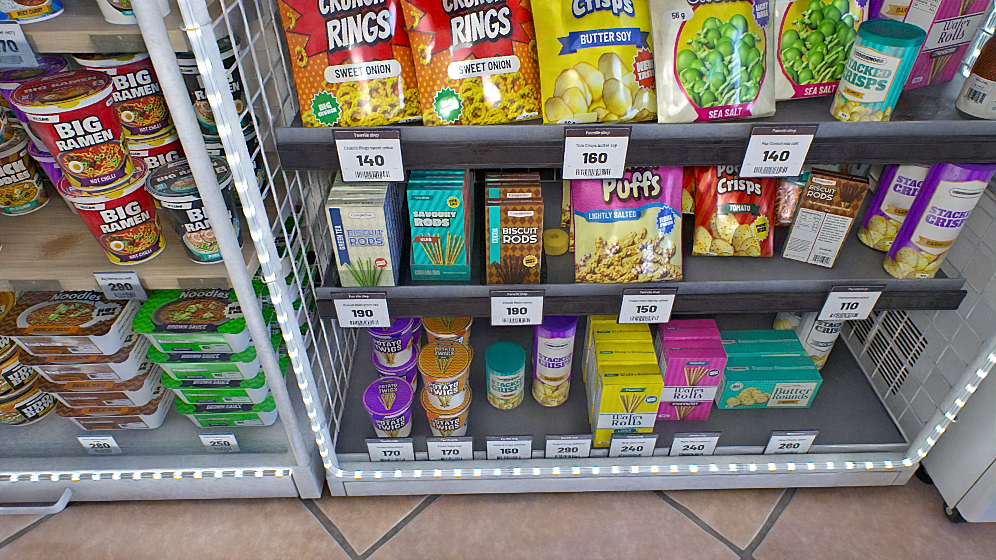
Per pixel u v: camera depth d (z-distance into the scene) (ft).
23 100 2.337
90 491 3.496
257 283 3.289
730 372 3.702
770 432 3.684
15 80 2.677
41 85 2.441
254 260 2.916
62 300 3.183
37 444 3.488
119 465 3.385
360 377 4.011
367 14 2.364
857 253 3.282
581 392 3.915
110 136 2.519
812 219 3.062
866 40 2.412
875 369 3.840
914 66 2.803
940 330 3.490
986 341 2.935
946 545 3.429
